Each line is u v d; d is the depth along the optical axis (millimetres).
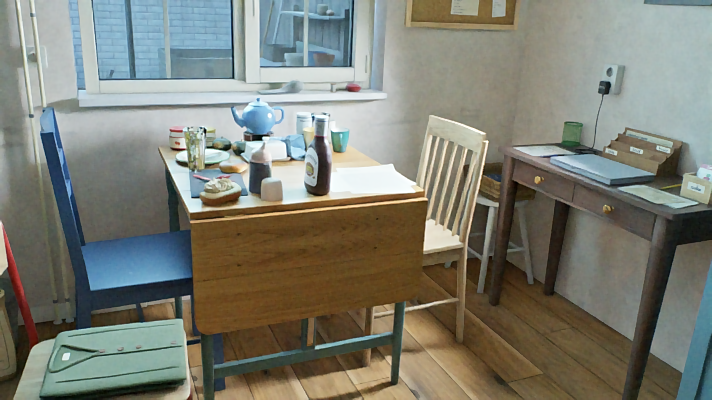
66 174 2051
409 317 2672
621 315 2604
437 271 3142
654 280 1951
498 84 3045
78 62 5697
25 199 2348
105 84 2383
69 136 2340
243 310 1804
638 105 2428
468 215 2297
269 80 2613
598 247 2692
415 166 3002
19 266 2415
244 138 2361
